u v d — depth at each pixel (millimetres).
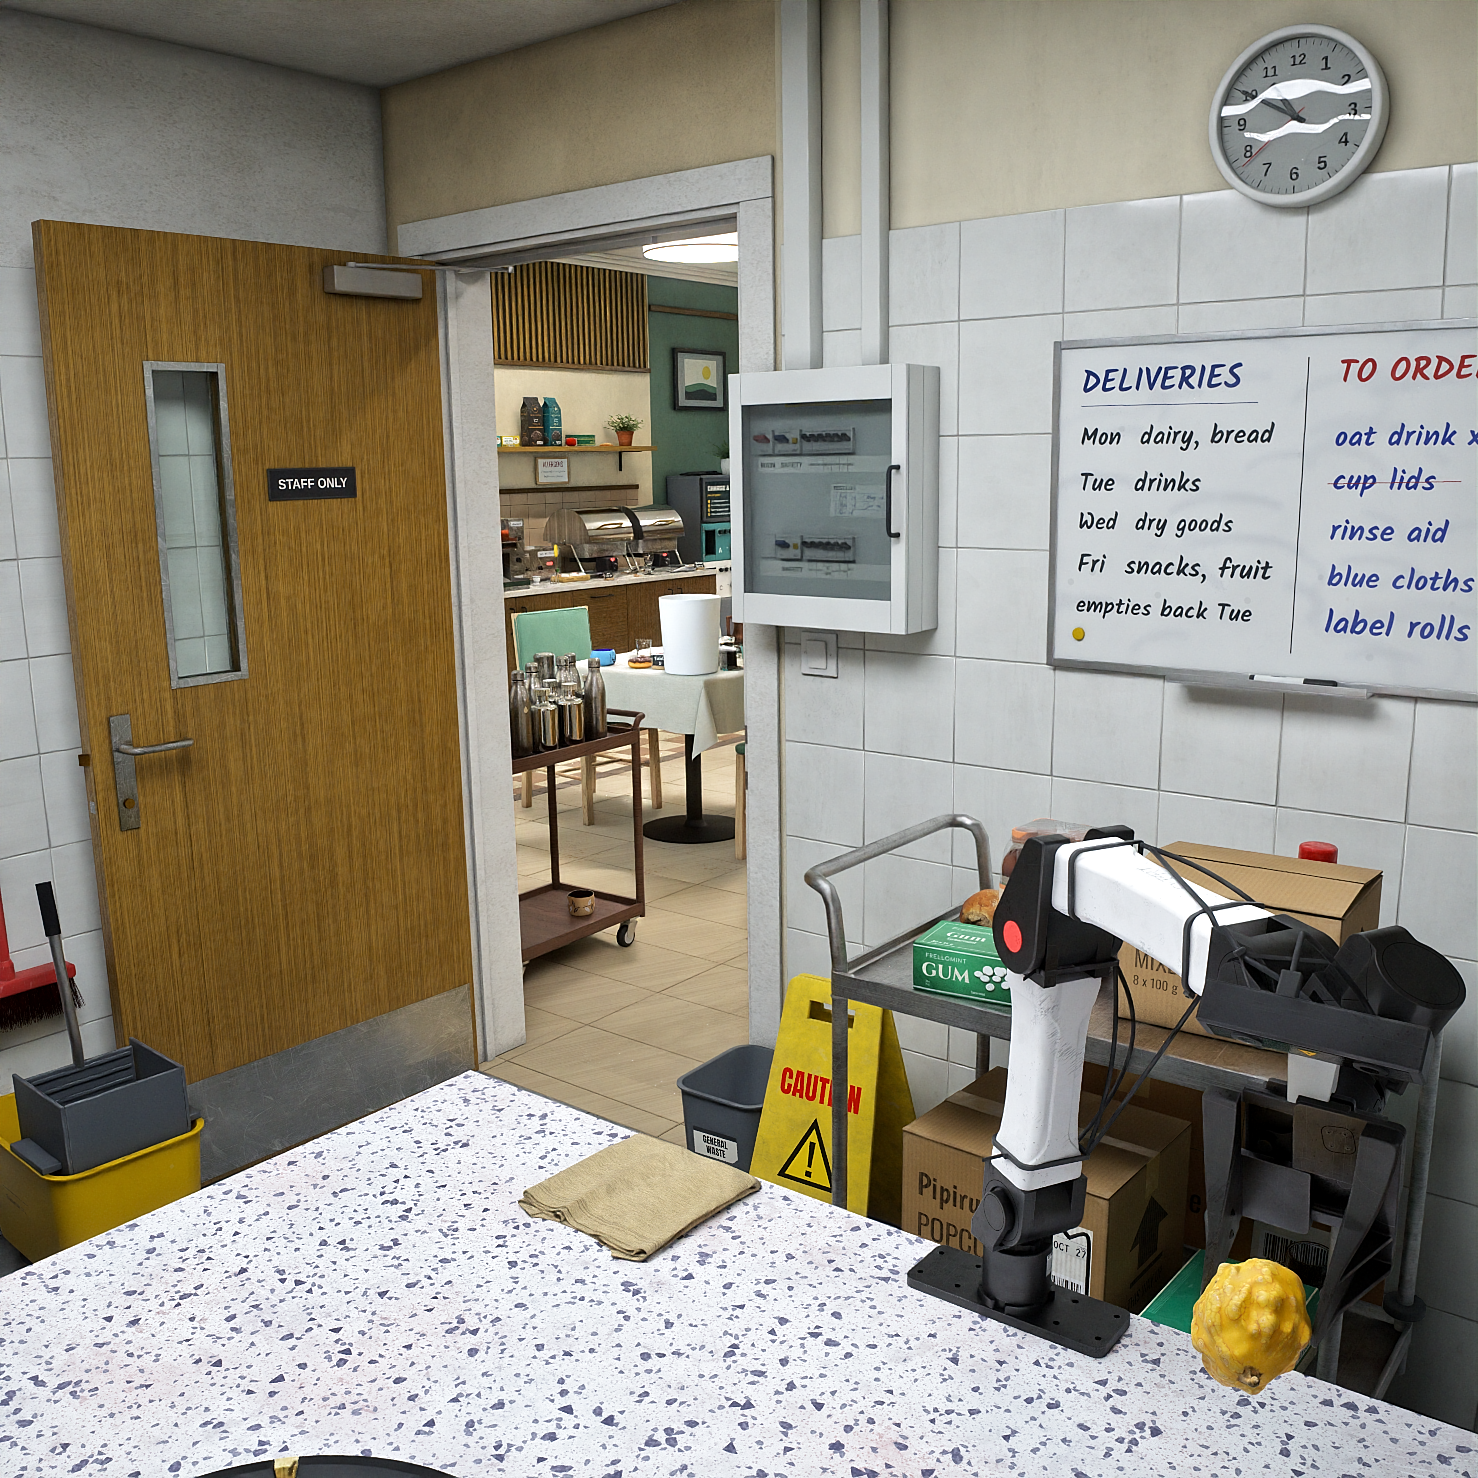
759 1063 3044
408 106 3288
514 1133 1620
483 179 3173
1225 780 2327
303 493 3096
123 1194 2540
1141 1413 1116
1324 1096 786
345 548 3202
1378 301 2055
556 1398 1150
